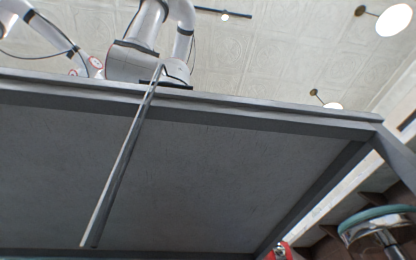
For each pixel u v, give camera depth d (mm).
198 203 808
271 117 478
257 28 2623
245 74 3049
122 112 448
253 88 3218
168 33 2637
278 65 2977
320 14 2538
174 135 556
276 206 844
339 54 2891
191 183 713
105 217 185
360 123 524
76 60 976
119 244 1074
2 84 411
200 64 2930
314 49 2834
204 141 575
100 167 639
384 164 1116
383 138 492
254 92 3271
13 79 430
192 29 919
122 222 902
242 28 2619
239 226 966
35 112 491
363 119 537
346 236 900
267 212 878
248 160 637
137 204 800
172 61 648
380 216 813
